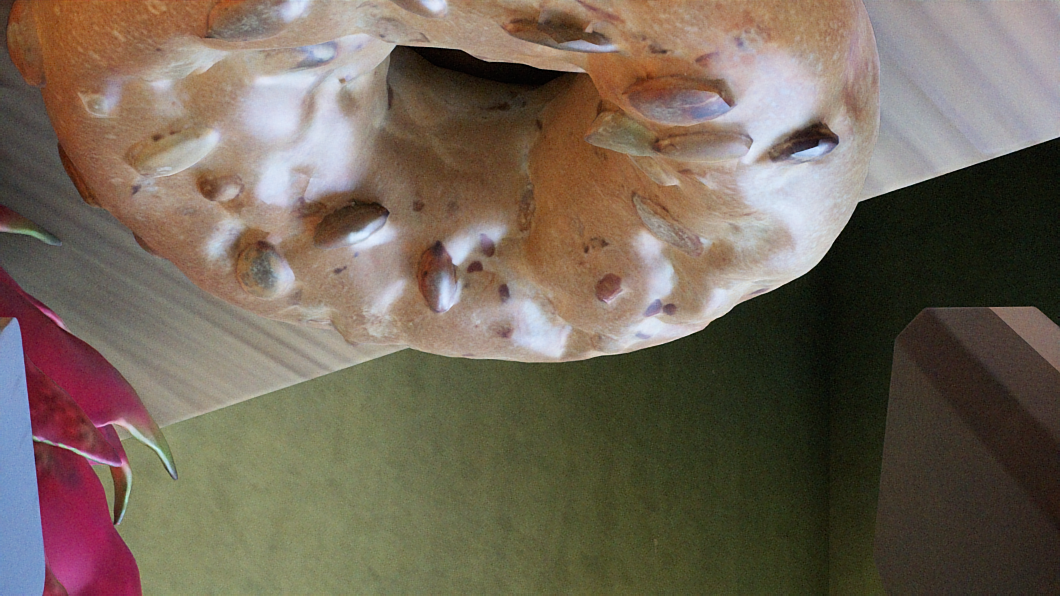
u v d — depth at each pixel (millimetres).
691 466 903
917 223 1061
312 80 176
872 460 1003
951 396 105
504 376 798
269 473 667
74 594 216
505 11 158
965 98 204
